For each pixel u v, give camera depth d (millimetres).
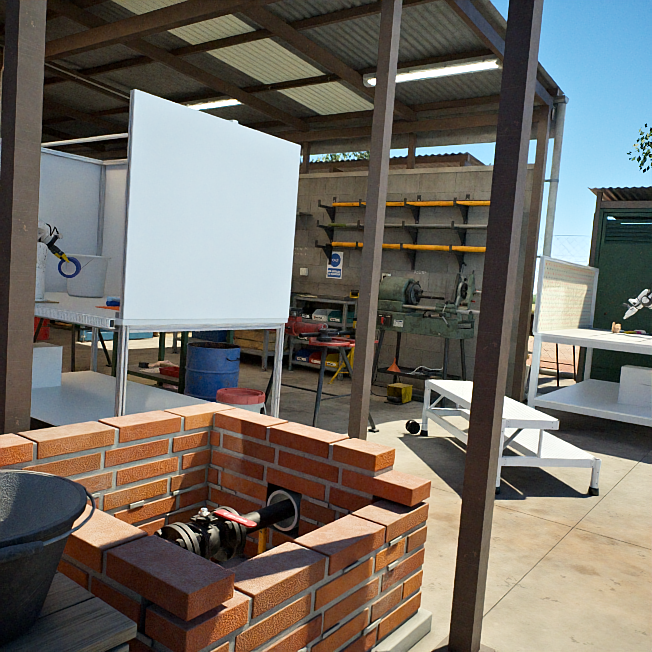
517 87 1685
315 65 5676
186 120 2906
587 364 6461
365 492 1909
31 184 1902
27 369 1954
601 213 6795
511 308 1763
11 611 956
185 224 2966
